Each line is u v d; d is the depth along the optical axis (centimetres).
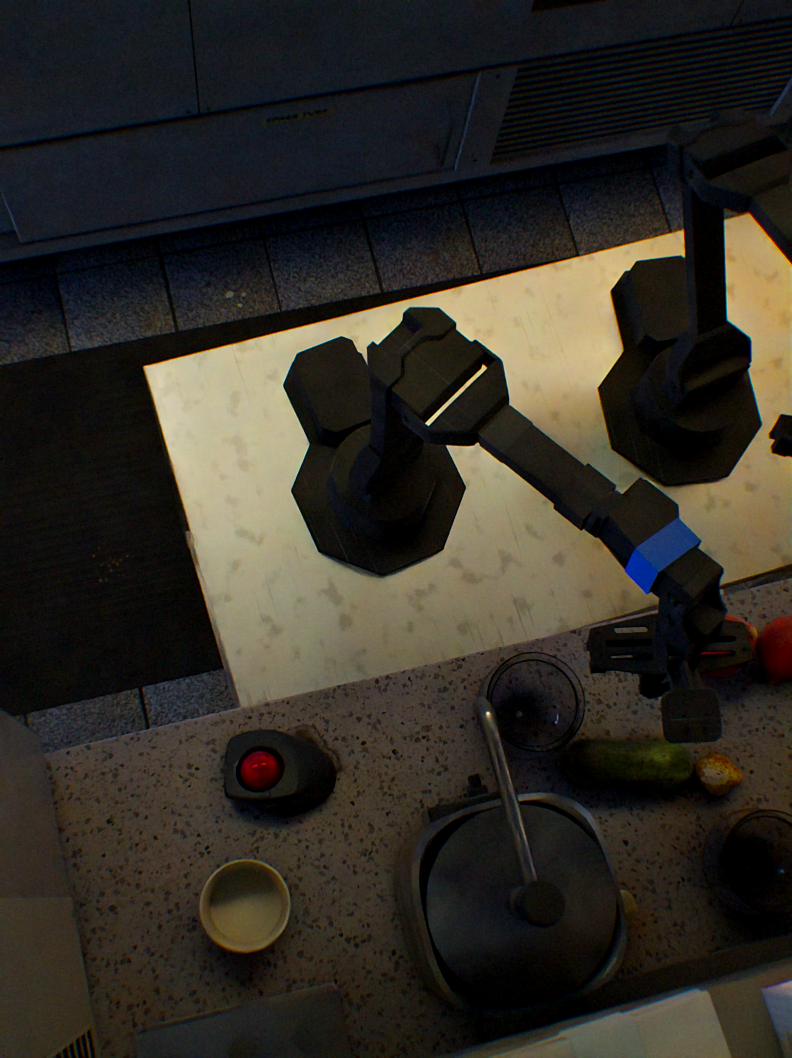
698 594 114.0
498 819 126.3
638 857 148.0
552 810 131.3
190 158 228.2
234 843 144.2
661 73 240.4
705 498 170.9
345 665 161.0
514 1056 95.7
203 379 168.4
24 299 253.8
